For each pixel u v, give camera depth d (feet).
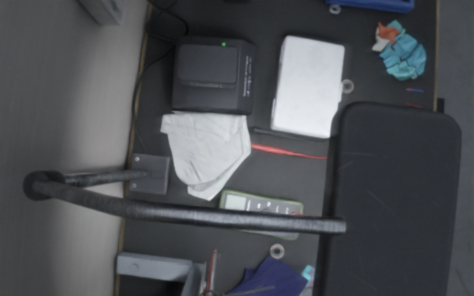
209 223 0.663
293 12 2.148
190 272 1.885
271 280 2.054
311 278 2.028
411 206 0.725
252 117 2.119
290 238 1.974
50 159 1.170
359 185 0.726
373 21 2.148
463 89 4.998
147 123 2.115
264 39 2.140
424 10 2.154
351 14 2.150
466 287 4.871
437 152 0.730
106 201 0.662
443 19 5.043
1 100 0.863
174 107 1.981
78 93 1.338
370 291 0.717
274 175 2.105
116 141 1.897
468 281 4.875
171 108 2.119
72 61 1.249
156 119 2.116
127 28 1.840
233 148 2.026
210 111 2.047
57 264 1.289
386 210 0.724
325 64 1.985
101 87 1.578
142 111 2.118
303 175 2.106
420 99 2.129
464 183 4.937
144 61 2.131
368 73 2.134
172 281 2.076
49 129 1.141
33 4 0.946
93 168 1.592
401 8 2.056
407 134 0.731
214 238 2.088
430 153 0.730
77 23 1.245
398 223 0.723
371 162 0.728
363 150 0.729
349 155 0.729
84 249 1.563
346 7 2.151
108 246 1.926
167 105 2.120
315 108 1.974
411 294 0.717
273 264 2.033
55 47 1.110
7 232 0.945
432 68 2.138
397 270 0.719
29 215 1.061
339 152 0.733
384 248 0.721
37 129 1.063
